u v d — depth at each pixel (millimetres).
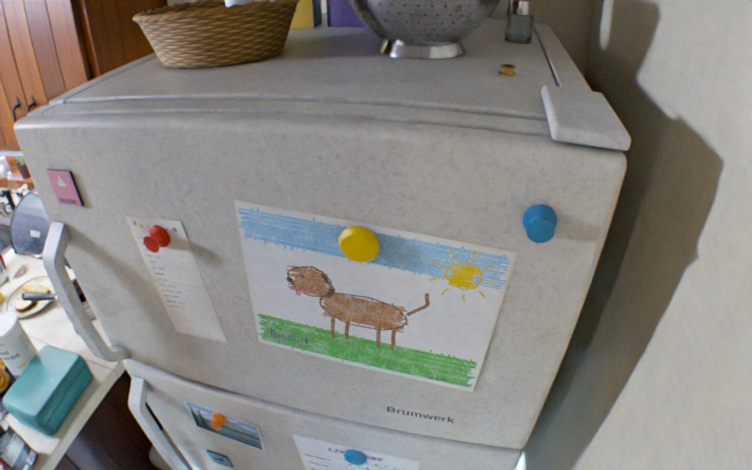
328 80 475
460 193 375
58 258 524
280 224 439
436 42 542
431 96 424
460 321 460
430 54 553
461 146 351
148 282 555
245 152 399
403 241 417
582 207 354
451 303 448
